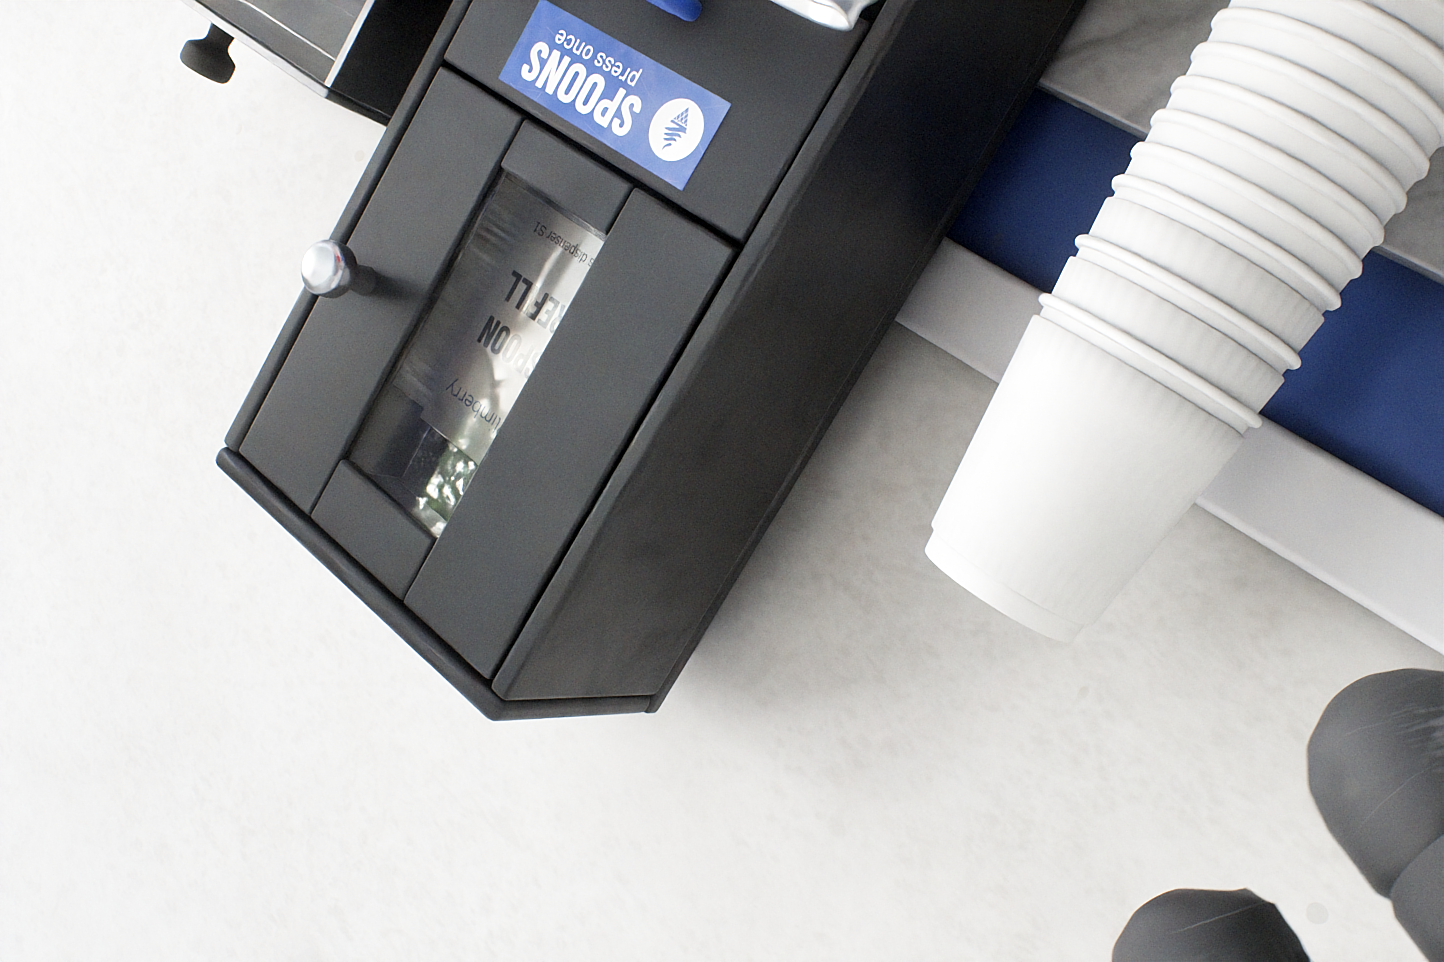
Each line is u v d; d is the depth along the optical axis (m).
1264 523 0.524
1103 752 0.553
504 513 0.527
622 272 0.514
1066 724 0.561
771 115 0.492
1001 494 0.448
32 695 0.857
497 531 0.528
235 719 0.775
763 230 0.488
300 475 0.578
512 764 0.685
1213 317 0.423
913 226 0.554
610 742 0.660
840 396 0.586
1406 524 0.501
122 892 0.801
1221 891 0.104
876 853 0.592
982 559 0.450
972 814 0.575
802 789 0.611
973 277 0.589
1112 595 0.460
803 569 0.623
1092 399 0.433
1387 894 0.094
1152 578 0.551
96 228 0.877
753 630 0.631
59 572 0.858
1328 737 0.096
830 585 0.616
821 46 0.485
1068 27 0.561
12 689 0.866
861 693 0.603
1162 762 0.542
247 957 0.751
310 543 0.572
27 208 0.912
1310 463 0.518
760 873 0.616
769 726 0.622
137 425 0.839
